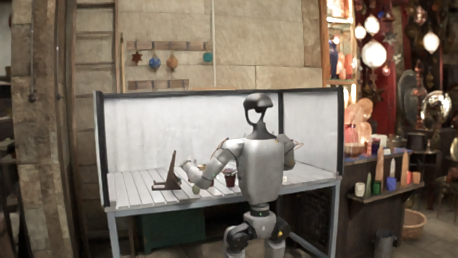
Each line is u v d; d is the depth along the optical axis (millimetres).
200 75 3093
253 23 3261
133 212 1538
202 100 2407
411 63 5045
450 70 4898
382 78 4214
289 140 1494
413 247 2471
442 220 2943
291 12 3420
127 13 2784
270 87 3387
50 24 1862
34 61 1847
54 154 1961
